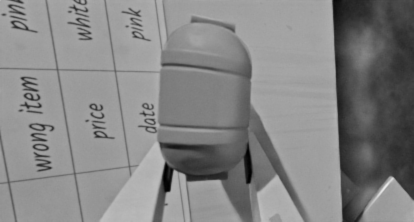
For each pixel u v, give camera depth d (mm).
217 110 88
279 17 210
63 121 145
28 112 138
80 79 148
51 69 142
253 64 200
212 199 188
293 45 217
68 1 145
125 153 160
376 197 468
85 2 148
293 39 217
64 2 144
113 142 157
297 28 219
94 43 151
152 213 88
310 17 225
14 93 135
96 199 153
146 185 96
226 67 90
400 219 501
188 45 85
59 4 143
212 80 87
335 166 243
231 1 191
